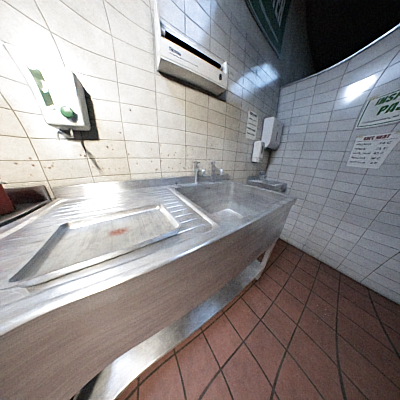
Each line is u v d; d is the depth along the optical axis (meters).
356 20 1.063
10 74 0.312
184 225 0.330
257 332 0.610
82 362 0.171
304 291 0.834
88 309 0.140
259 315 0.703
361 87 0.682
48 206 0.389
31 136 0.370
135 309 0.202
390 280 0.714
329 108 0.852
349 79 0.716
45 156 0.412
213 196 0.972
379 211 0.712
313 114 0.970
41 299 0.119
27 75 0.286
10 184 0.377
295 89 1.036
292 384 0.425
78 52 0.362
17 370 0.120
